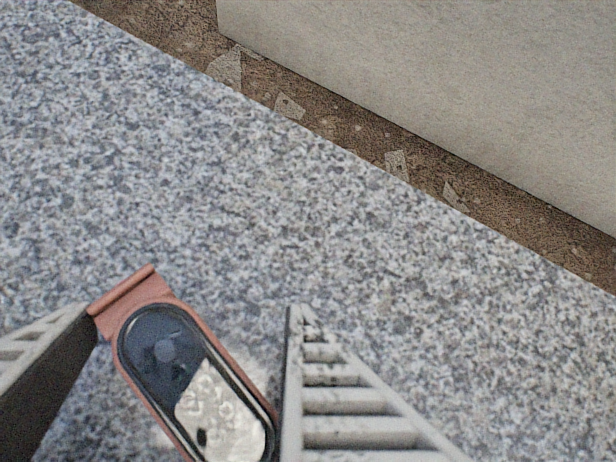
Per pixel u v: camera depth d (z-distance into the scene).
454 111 0.990
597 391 0.161
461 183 1.102
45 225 0.160
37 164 0.166
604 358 0.165
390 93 1.038
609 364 0.164
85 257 0.158
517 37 0.774
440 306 0.165
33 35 0.181
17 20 0.183
